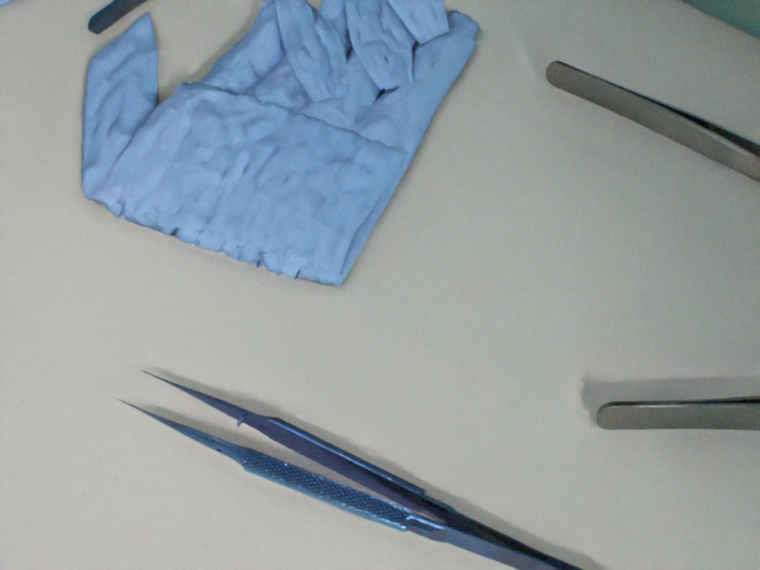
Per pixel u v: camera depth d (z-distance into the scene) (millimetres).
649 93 511
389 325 435
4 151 480
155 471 396
